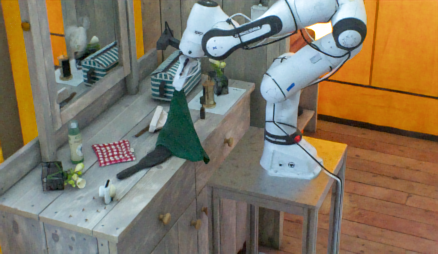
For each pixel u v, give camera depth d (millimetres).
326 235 3533
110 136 2663
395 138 4349
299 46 3873
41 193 2343
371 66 4262
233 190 2482
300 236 3529
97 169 2466
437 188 3877
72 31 2495
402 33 4102
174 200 2521
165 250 2521
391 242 3480
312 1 2176
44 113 2400
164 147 2528
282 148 2517
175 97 2422
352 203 3765
